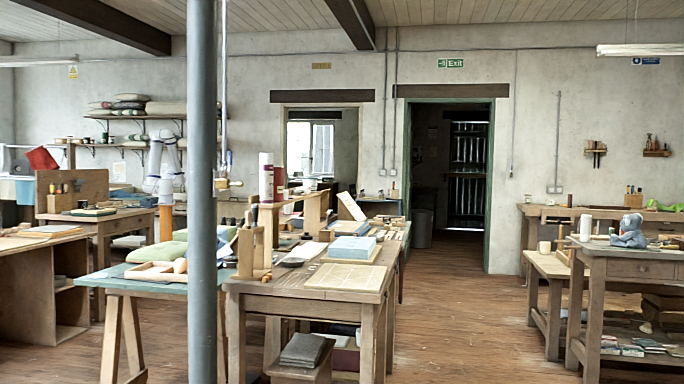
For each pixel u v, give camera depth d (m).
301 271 2.050
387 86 5.603
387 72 5.592
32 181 4.050
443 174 8.994
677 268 2.456
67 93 6.510
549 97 5.244
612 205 5.183
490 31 5.325
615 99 5.107
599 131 5.161
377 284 1.815
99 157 6.471
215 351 1.745
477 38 5.359
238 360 1.886
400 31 5.530
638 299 4.531
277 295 1.792
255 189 6.031
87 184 4.157
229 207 5.440
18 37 6.333
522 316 3.977
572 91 5.191
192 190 1.666
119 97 5.990
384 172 5.630
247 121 5.993
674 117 4.999
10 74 6.621
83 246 3.419
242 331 1.911
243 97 5.983
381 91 5.622
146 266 2.140
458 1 4.624
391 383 2.735
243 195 6.070
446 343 3.355
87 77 6.428
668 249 2.536
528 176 5.345
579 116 5.193
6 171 4.303
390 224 3.749
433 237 8.057
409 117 5.775
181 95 6.157
